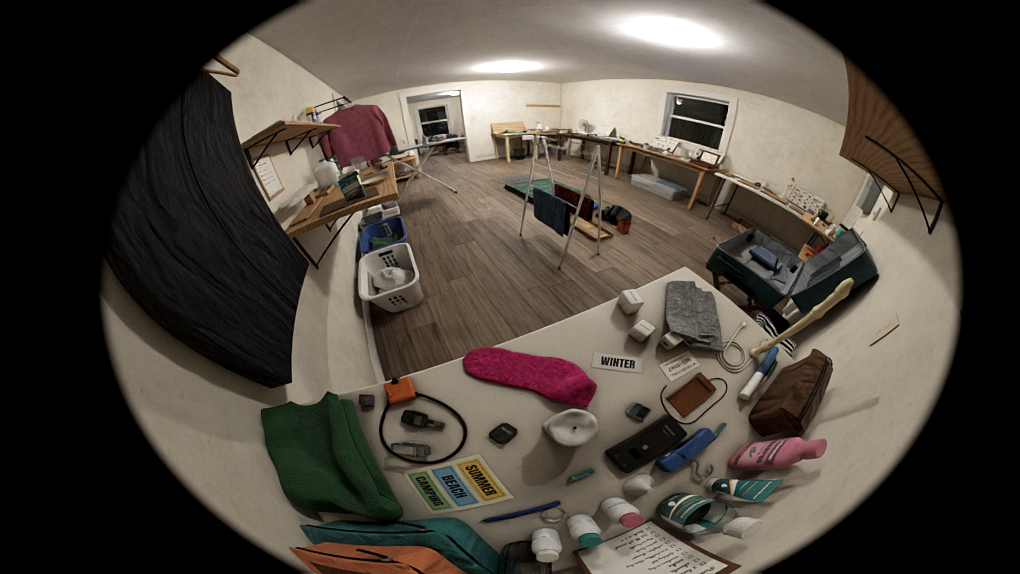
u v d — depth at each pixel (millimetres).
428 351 1207
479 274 1665
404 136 3254
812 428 161
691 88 1619
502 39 860
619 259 1772
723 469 216
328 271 1028
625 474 257
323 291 897
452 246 1935
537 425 345
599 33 655
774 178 1652
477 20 446
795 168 1305
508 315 1395
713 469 218
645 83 2080
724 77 916
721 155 2063
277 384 308
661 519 157
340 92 1378
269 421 218
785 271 960
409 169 3896
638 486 219
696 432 291
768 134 1311
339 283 1122
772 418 231
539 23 546
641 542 102
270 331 347
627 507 166
